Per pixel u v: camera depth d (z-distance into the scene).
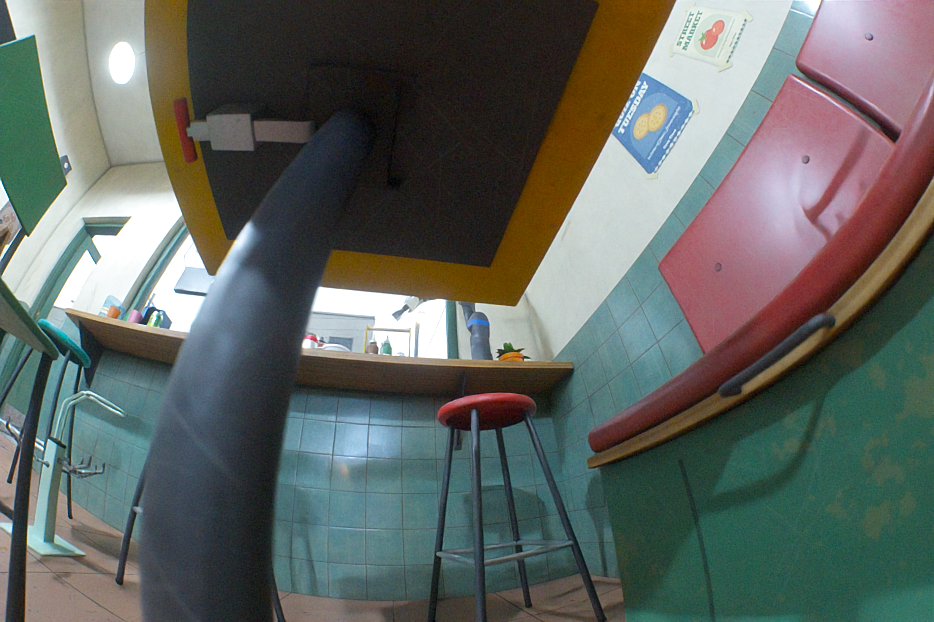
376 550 0.921
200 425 0.076
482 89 0.289
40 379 0.113
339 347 1.167
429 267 0.507
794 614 0.080
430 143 0.333
